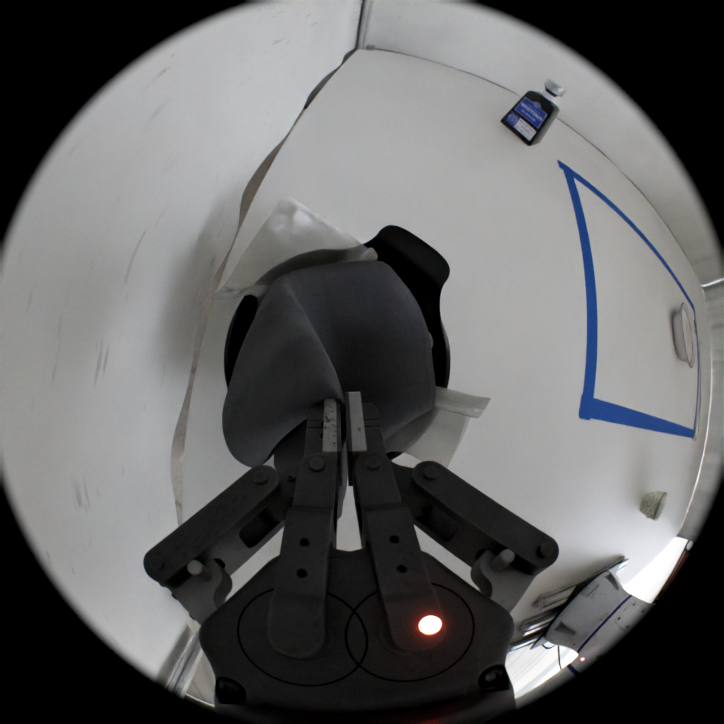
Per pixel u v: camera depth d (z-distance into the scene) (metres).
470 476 0.292
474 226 0.318
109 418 0.145
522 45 0.188
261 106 0.212
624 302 0.345
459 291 0.308
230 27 0.062
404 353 0.188
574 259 0.335
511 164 0.340
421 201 0.314
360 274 0.188
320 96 0.320
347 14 0.179
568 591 0.268
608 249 0.352
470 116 0.346
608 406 0.322
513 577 0.057
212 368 0.276
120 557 0.127
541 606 0.265
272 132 0.272
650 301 0.363
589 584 0.260
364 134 0.317
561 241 0.335
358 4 0.167
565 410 0.312
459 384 0.299
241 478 0.082
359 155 0.313
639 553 0.323
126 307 0.150
